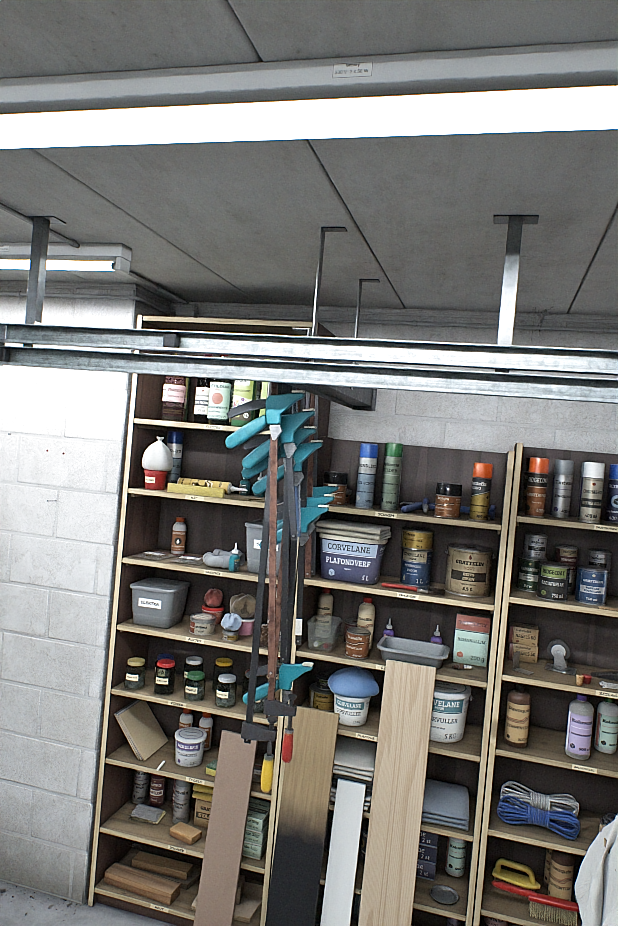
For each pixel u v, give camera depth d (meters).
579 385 1.530
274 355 1.682
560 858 2.341
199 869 2.836
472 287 2.264
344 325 2.744
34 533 2.752
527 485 2.335
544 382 1.549
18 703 2.762
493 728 2.291
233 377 1.708
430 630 2.630
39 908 2.633
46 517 2.738
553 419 2.537
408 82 0.978
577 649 2.494
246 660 2.819
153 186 1.595
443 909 2.332
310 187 1.517
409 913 2.235
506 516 2.288
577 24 0.884
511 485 2.285
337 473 2.487
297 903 2.345
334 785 2.446
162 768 2.619
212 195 1.620
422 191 1.484
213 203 1.675
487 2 0.857
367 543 2.447
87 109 1.147
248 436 1.811
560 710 2.507
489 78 0.950
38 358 1.888
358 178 1.444
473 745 2.388
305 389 2.040
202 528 2.876
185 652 2.889
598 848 1.999
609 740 2.327
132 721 2.733
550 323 2.535
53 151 1.442
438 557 2.625
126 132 1.169
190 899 2.647
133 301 2.649
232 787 2.510
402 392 2.681
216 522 2.860
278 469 1.974
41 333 1.886
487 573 2.424
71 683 2.701
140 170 1.505
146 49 1.028
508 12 0.872
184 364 1.776
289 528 1.925
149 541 2.857
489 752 2.293
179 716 2.893
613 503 2.338
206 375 1.727
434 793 2.477
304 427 1.905
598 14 0.861
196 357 1.746
